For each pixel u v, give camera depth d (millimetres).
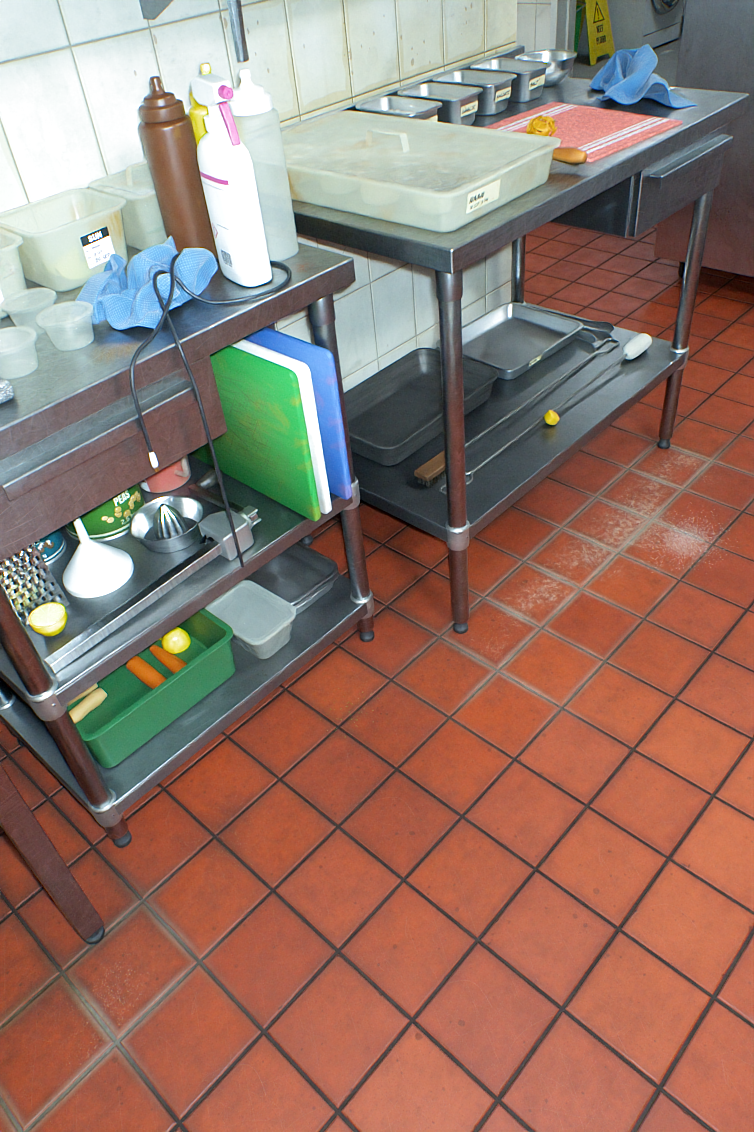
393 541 2134
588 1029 1240
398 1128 1165
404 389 2110
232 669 1644
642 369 2085
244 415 1477
